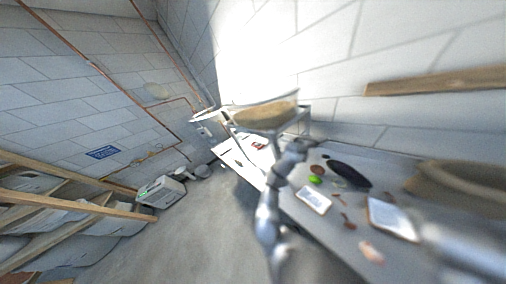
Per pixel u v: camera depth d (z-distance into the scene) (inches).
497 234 5.22
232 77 35.17
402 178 17.63
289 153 12.73
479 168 11.87
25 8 25.53
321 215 15.19
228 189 56.30
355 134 21.65
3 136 29.76
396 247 11.80
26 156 32.81
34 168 33.02
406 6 10.33
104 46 36.00
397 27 11.32
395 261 11.06
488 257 4.14
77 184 41.19
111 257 41.63
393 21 11.25
